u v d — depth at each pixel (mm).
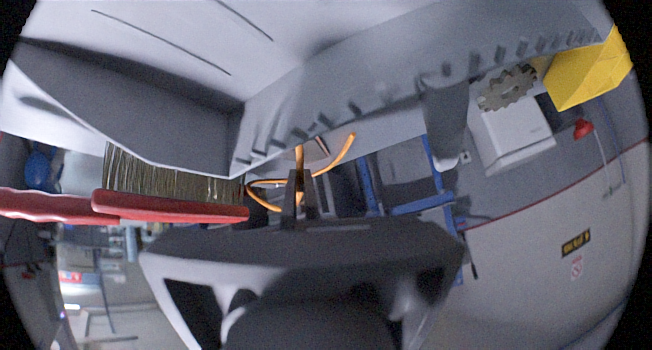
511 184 1238
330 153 236
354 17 74
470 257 967
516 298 996
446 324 1302
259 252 50
